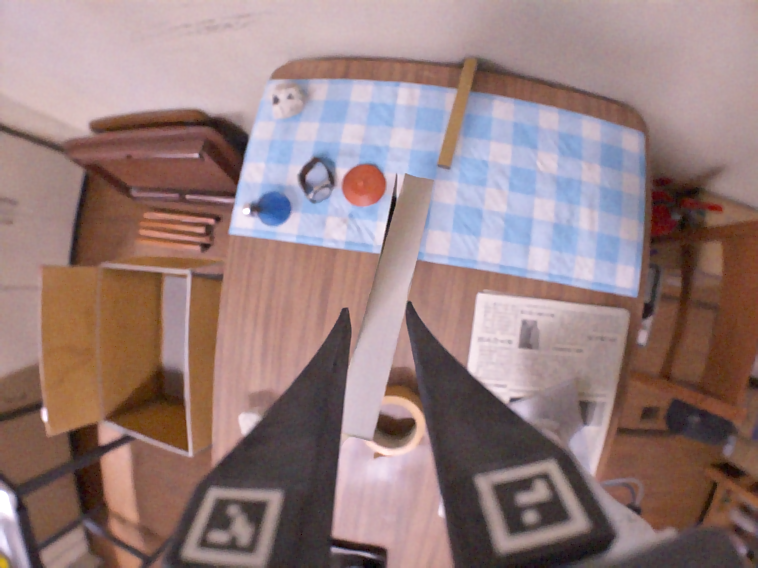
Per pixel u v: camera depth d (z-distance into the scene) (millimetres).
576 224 506
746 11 219
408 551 537
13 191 979
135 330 778
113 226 1417
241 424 514
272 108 517
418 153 534
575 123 504
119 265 637
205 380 661
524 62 498
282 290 560
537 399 499
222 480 65
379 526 543
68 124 910
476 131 524
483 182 523
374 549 545
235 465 70
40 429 1197
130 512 1431
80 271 590
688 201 662
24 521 580
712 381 477
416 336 134
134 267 637
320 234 552
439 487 80
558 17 369
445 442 75
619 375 497
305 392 101
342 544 551
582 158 503
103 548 1478
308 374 112
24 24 368
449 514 63
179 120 869
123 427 649
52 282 521
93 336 632
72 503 1346
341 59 587
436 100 531
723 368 460
